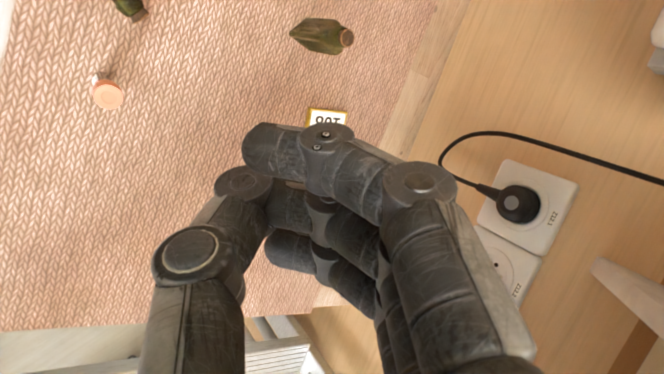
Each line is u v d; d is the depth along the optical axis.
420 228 0.101
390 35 0.439
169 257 0.128
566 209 0.366
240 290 0.144
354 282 0.163
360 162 0.125
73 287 0.349
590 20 0.379
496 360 0.073
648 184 0.324
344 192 0.128
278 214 0.161
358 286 0.162
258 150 0.142
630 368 0.316
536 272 0.383
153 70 0.319
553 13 0.409
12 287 0.322
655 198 0.319
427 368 0.081
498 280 0.089
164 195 0.363
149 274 0.385
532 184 0.390
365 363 0.549
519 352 0.076
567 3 0.399
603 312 0.336
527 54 0.426
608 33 0.365
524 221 0.392
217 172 0.384
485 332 0.077
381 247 0.135
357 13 0.405
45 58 0.278
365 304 0.159
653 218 0.318
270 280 0.477
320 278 0.182
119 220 0.349
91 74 0.297
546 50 0.410
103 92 0.238
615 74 0.356
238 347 0.115
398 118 0.502
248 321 0.837
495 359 0.074
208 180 0.382
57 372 0.391
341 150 0.131
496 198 0.399
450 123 0.494
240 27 0.344
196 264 0.126
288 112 0.403
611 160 0.348
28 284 0.327
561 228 0.373
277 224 0.165
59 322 0.354
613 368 0.325
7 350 1.150
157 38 0.312
